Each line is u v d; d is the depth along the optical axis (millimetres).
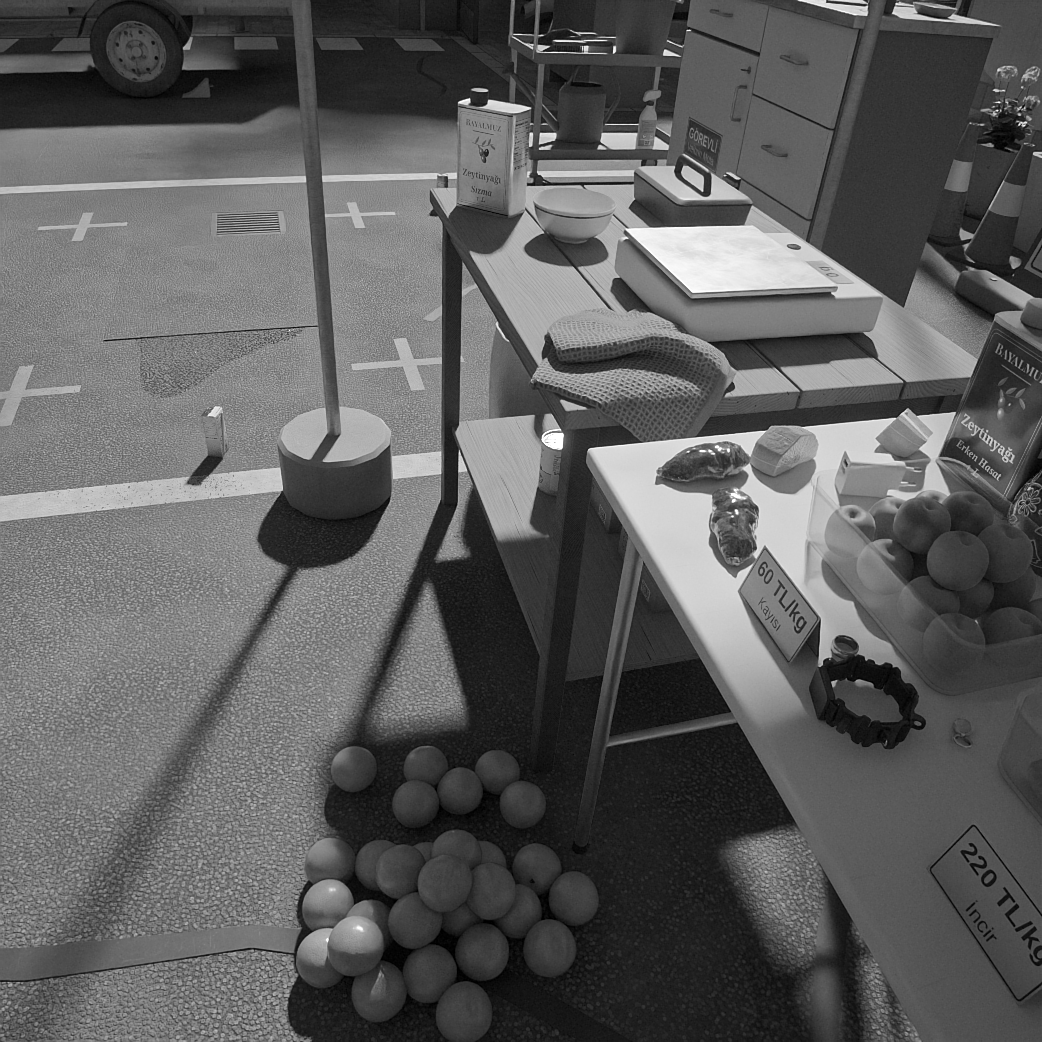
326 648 1623
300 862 1271
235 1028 1078
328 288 1715
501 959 1119
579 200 1449
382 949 1085
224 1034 1071
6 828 1278
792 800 576
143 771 1378
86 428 2179
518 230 1440
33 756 1385
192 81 5668
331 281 3029
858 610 724
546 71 6655
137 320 2687
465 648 1646
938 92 2535
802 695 644
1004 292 3108
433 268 3182
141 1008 1088
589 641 1374
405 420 2301
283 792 1366
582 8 5490
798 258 1197
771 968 1184
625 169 4457
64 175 3873
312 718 1488
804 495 858
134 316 2709
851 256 2816
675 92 6292
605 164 4511
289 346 2608
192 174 3969
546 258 1342
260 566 1797
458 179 1494
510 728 1498
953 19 2460
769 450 874
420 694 1547
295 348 2600
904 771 592
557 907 1188
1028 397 794
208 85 5252
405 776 1362
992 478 849
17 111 4818
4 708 1458
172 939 1163
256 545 1851
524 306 1187
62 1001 1087
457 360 1780
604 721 1116
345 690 1544
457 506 2007
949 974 477
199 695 1512
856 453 851
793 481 877
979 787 584
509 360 1981
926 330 1214
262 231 3405
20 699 1476
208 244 3255
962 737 616
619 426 1037
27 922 1166
